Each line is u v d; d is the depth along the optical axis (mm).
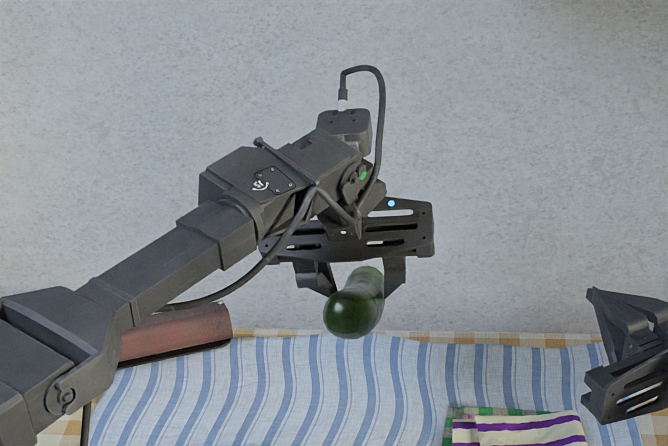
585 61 1255
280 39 1276
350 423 1201
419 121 1314
